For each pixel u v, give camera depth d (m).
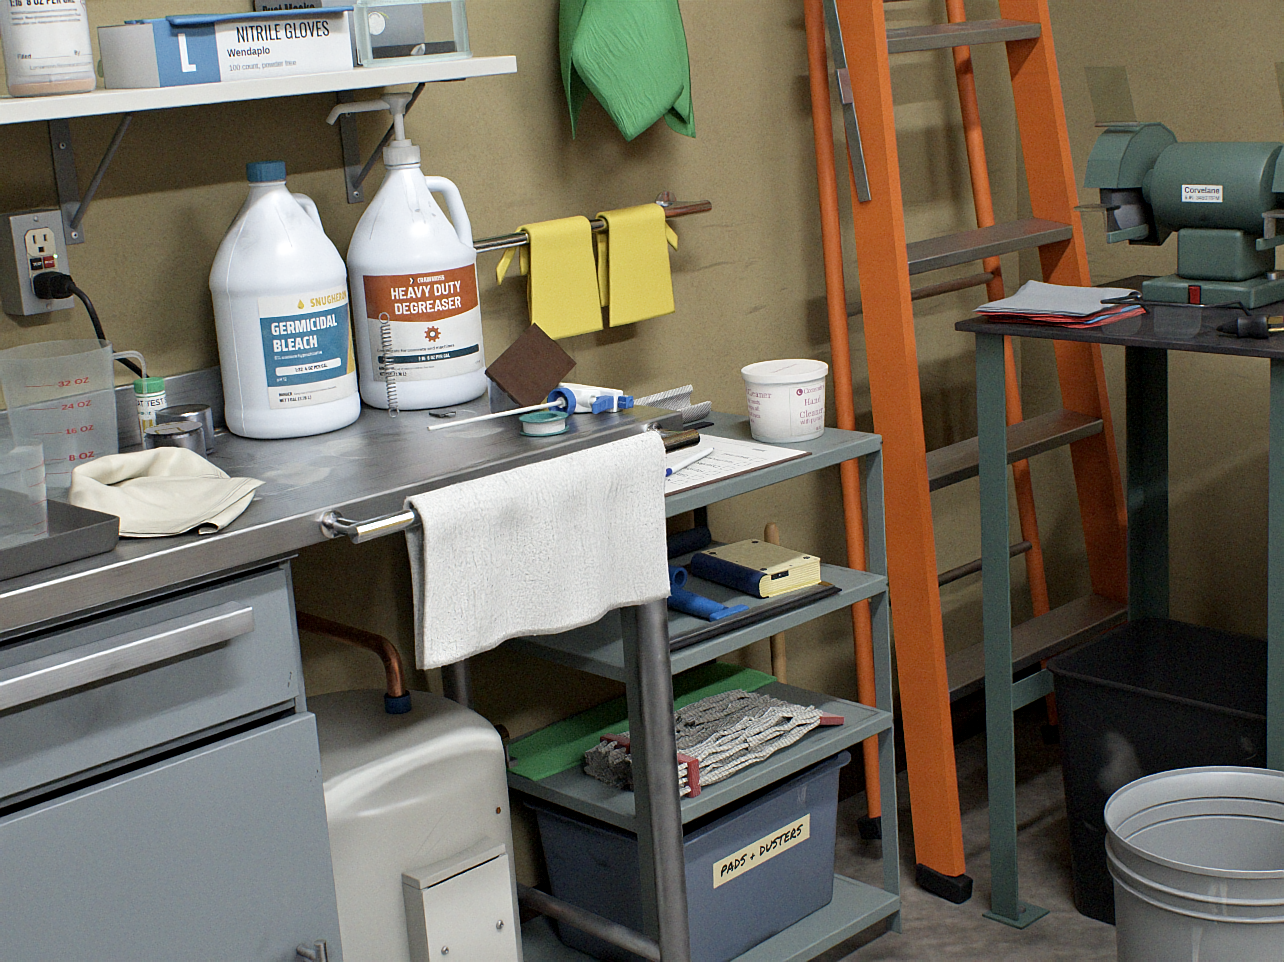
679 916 2.359
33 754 1.742
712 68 2.888
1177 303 2.432
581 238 2.630
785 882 2.722
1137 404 2.962
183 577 1.797
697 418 2.825
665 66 2.544
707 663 3.012
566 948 2.737
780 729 2.621
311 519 1.887
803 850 2.739
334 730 2.316
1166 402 2.943
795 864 2.731
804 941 2.708
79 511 1.837
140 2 2.240
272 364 2.190
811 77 2.909
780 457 2.557
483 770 2.259
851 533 2.993
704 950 2.617
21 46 1.953
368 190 2.491
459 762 2.242
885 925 2.867
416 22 2.348
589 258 2.645
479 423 2.229
